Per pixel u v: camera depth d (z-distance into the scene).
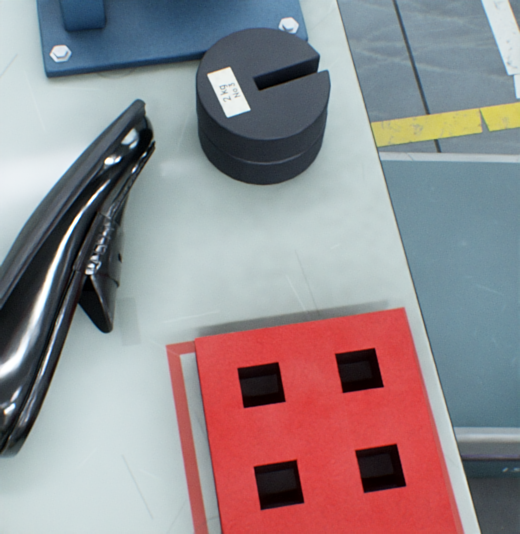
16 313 0.637
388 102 1.764
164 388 0.694
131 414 0.685
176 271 0.733
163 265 0.734
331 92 0.806
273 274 0.735
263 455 0.639
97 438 0.677
